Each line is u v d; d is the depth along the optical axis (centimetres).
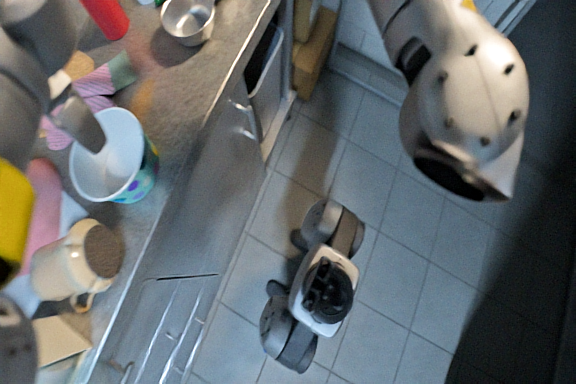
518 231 126.1
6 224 7.9
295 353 49.2
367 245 124.1
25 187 9.0
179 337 63.5
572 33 155.7
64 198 37.9
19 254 8.4
